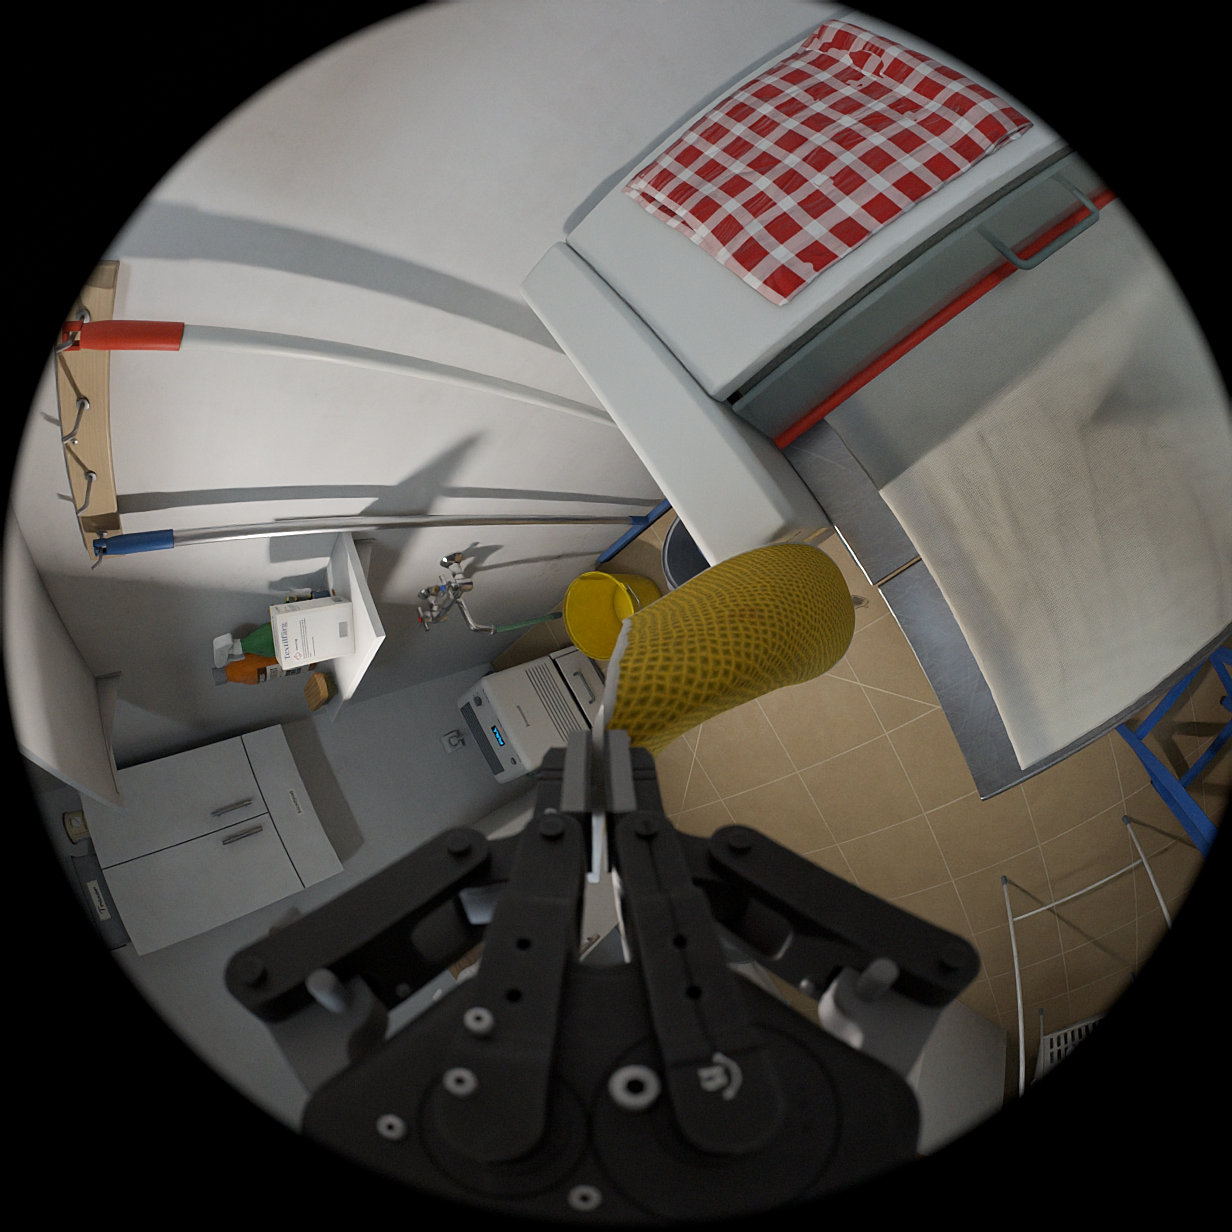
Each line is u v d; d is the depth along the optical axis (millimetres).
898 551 415
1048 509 311
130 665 486
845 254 230
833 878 66
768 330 279
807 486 461
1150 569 243
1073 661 310
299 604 598
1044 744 332
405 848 1352
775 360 391
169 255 152
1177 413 189
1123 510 257
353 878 1146
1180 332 155
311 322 324
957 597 383
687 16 160
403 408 522
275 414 389
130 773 609
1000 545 349
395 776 1490
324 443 482
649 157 293
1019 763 350
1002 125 114
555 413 727
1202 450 175
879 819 1198
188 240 156
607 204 329
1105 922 662
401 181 245
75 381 145
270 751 992
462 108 203
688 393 318
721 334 299
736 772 1477
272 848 846
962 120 132
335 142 173
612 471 1044
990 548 356
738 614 194
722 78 242
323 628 615
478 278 402
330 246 264
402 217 282
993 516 349
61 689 254
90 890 357
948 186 171
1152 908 537
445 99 187
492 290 429
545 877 68
